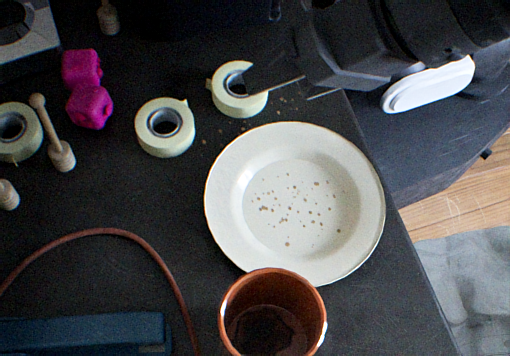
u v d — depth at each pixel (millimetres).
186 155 595
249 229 587
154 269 563
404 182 1289
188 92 612
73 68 551
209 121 609
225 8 601
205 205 570
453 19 427
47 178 557
